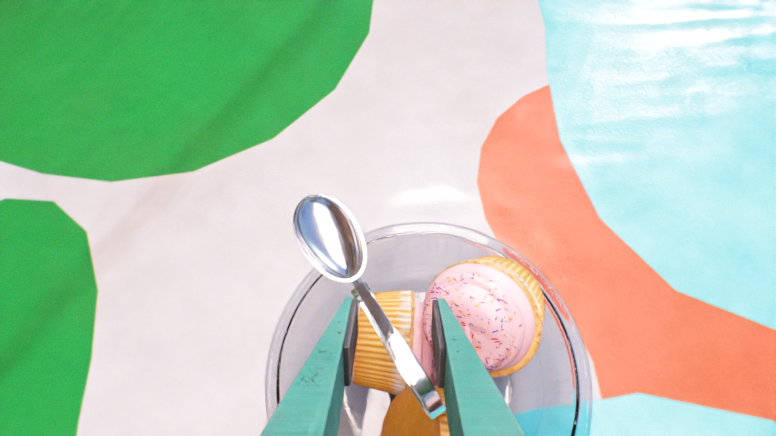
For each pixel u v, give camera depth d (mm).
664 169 331
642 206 321
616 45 380
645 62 371
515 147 349
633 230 314
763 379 270
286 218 342
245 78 402
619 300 296
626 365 280
